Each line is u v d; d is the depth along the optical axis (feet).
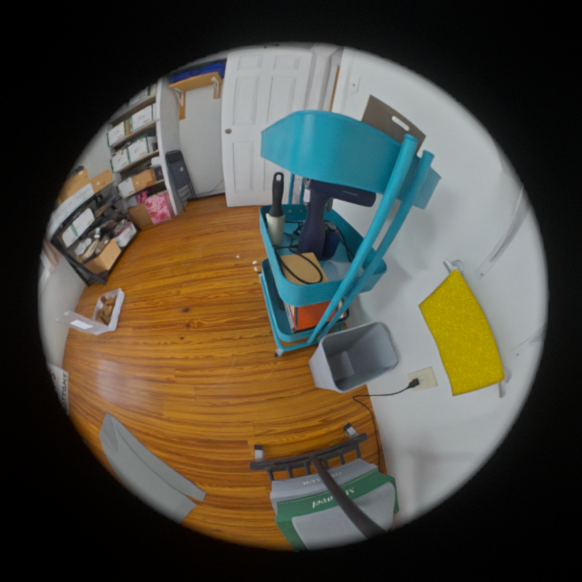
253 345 2.261
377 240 1.616
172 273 2.891
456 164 0.375
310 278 1.132
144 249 3.337
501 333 0.317
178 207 4.665
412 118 0.425
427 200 0.566
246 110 2.043
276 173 1.012
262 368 2.072
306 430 1.582
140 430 0.941
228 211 4.797
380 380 1.706
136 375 1.502
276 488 0.632
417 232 1.037
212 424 1.448
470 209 0.453
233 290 2.814
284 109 2.187
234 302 2.665
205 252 3.379
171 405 1.442
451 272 0.653
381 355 1.580
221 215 4.590
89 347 1.255
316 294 1.089
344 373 2.118
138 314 2.162
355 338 1.870
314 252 1.397
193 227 4.073
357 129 0.269
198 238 3.716
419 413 0.950
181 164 3.616
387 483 0.344
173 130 2.222
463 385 0.477
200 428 1.363
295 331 1.814
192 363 1.924
